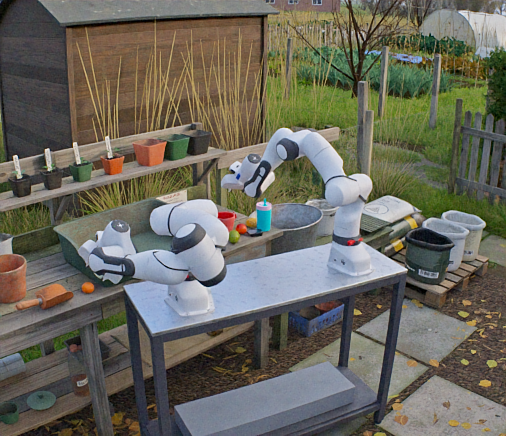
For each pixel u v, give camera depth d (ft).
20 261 7.654
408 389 10.038
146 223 9.668
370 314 12.569
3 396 8.298
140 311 7.045
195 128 10.627
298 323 11.873
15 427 7.650
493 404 9.433
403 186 20.430
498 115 23.787
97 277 7.823
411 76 37.212
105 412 8.366
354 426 9.142
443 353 11.051
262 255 9.748
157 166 9.558
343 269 8.097
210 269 5.937
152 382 10.272
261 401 8.559
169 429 7.200
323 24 106.385
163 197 10.519
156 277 6.025
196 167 10.892
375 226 12.598
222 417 8.200
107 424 8.455
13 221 17.184
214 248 5.975
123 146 9.811
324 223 12.355
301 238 11.069
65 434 8.795
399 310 8.366
